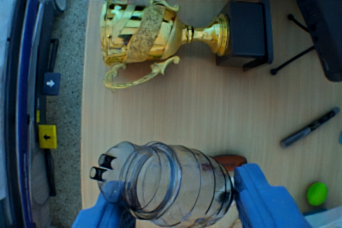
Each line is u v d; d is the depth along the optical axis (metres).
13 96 0.660
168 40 0.294
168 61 0.321
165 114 0.373
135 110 0.370
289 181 0.391
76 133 1.152
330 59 0.249
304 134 0.373
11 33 0.621
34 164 0.861
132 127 0.371
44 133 0.889
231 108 0.379
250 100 0.380
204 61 0.373
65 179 1.158
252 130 0.382
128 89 0.368
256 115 0.382
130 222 0.107
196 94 0.374
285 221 0.066
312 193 0.369
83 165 0.369
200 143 0.378
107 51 0.290
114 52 0.295
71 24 1.126
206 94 0.375
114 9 0.281
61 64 1.132
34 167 0.860
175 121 0.374
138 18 0.282
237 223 0.388
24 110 0.640
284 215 0.069
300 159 0.390
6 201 0.626
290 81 0.383
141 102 0.370
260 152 0.385
